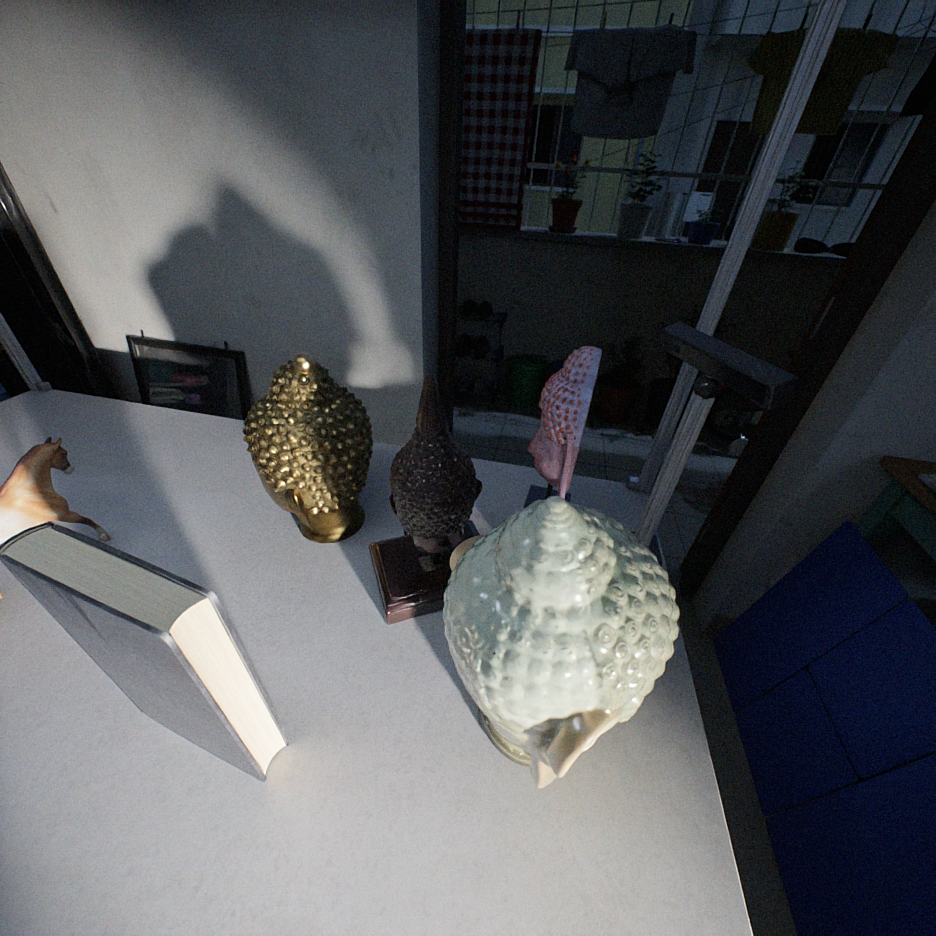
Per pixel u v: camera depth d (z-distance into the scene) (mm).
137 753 381
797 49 1588
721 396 2335
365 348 1071
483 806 363
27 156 975
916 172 793
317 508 545
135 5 769
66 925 295
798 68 420
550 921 309
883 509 934
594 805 368
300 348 1114
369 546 572
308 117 810
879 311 876
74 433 800
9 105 918
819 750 918
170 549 579
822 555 1066
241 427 851
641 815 364
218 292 1071
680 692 454
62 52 838
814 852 863
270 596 526
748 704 1221
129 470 717
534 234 2294
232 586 535
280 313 1067
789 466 1090
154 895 309
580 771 388
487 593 278
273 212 927
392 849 337
